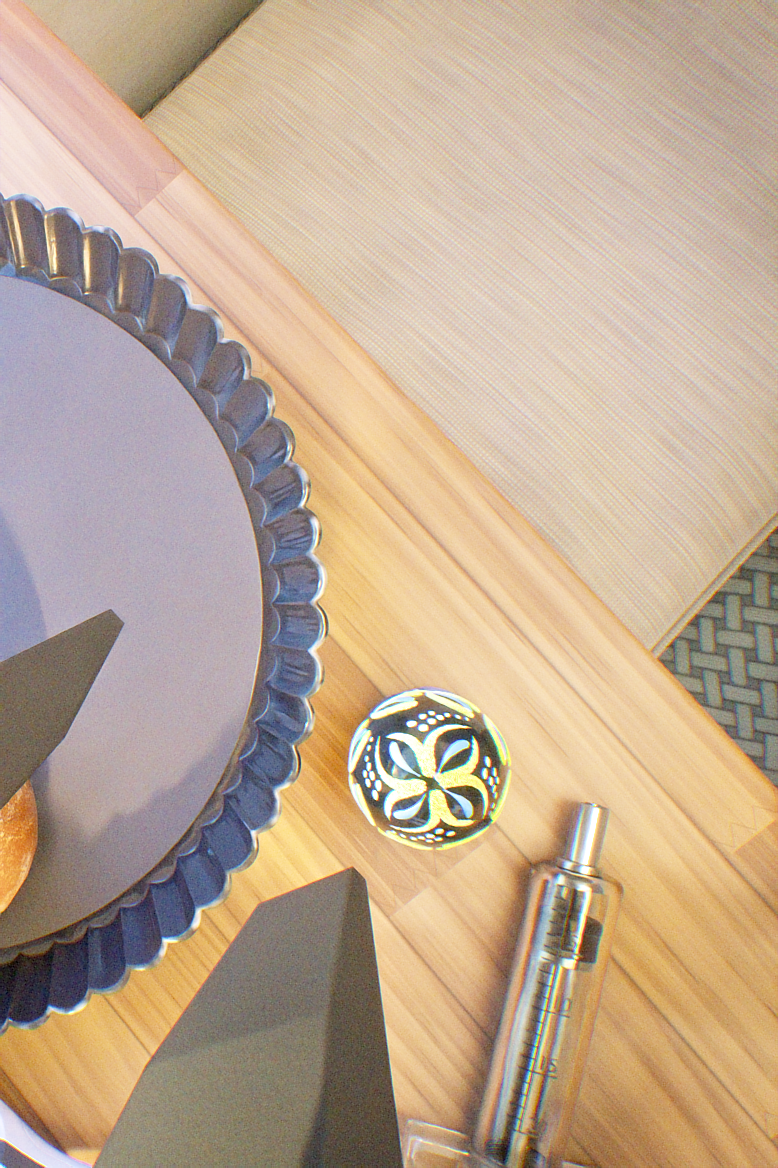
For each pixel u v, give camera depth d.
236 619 0.418
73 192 0.442
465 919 0.394
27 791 0.413
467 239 0.590
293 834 0.411
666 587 0.560
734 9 0.560
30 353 0.442
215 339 0.398
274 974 0.094
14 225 0.426
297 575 0.400
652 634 0.569
